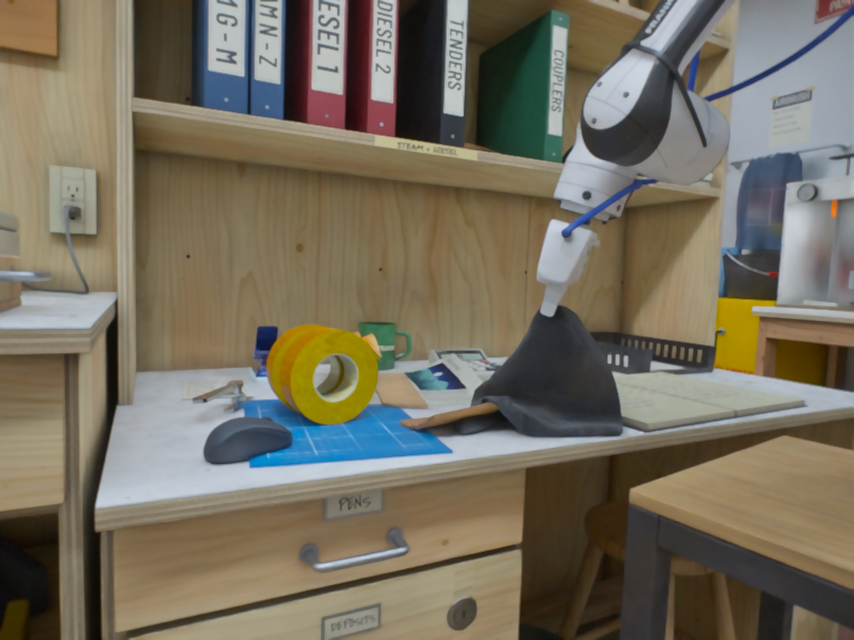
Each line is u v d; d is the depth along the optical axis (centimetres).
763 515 51.3
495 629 68.7
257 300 114.3
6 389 44.4
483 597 67.5
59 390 46.0
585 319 154.2
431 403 87.3
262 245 113.8
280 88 86.4
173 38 103.3
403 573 63.2
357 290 123.8
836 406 95.8
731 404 88.9
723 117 60.7
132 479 51.9
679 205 142.0
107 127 99.9
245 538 53.9
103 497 47.6
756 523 49.5
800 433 115.0
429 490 62.8
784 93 295.5
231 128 84.2
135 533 49.5
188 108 79.5
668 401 89.6
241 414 76.8
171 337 107.6
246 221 112.0
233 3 82.0
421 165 107.4
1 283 53.1
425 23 103.6
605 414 75.2
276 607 55.9
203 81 81.9
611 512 121.8
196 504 49.2
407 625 63.0
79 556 49.4
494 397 71.5
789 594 45.4
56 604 83.2
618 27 120.3
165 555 50.8
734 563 48.9
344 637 59.6
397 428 71.4
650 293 150.4
